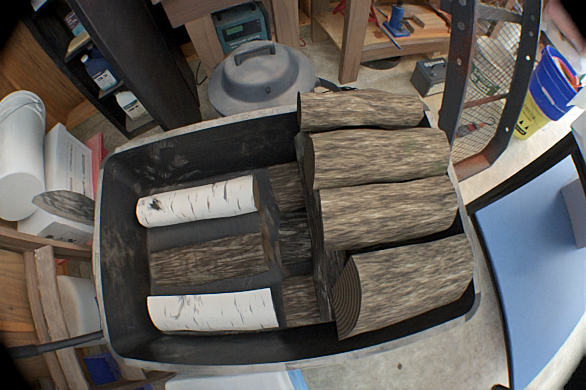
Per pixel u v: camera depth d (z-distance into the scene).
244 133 0.684
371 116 0.575
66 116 1.171
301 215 0.677
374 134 0.508
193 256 0.685
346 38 0.974
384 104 0.573
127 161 0.680
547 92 0.700
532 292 0.704
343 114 0.564
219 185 0.718
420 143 0.502
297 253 0.634
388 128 0.608
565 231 0.757
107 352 0.920
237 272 0.702
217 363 0.487
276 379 0.561
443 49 1.171
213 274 0.696
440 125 0.847
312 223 0.571
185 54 1.225
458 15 0.500
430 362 0.874
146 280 0.715
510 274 0.742
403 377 0.866
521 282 0.725
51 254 0.487
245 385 0.556
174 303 0.648
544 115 0.867
